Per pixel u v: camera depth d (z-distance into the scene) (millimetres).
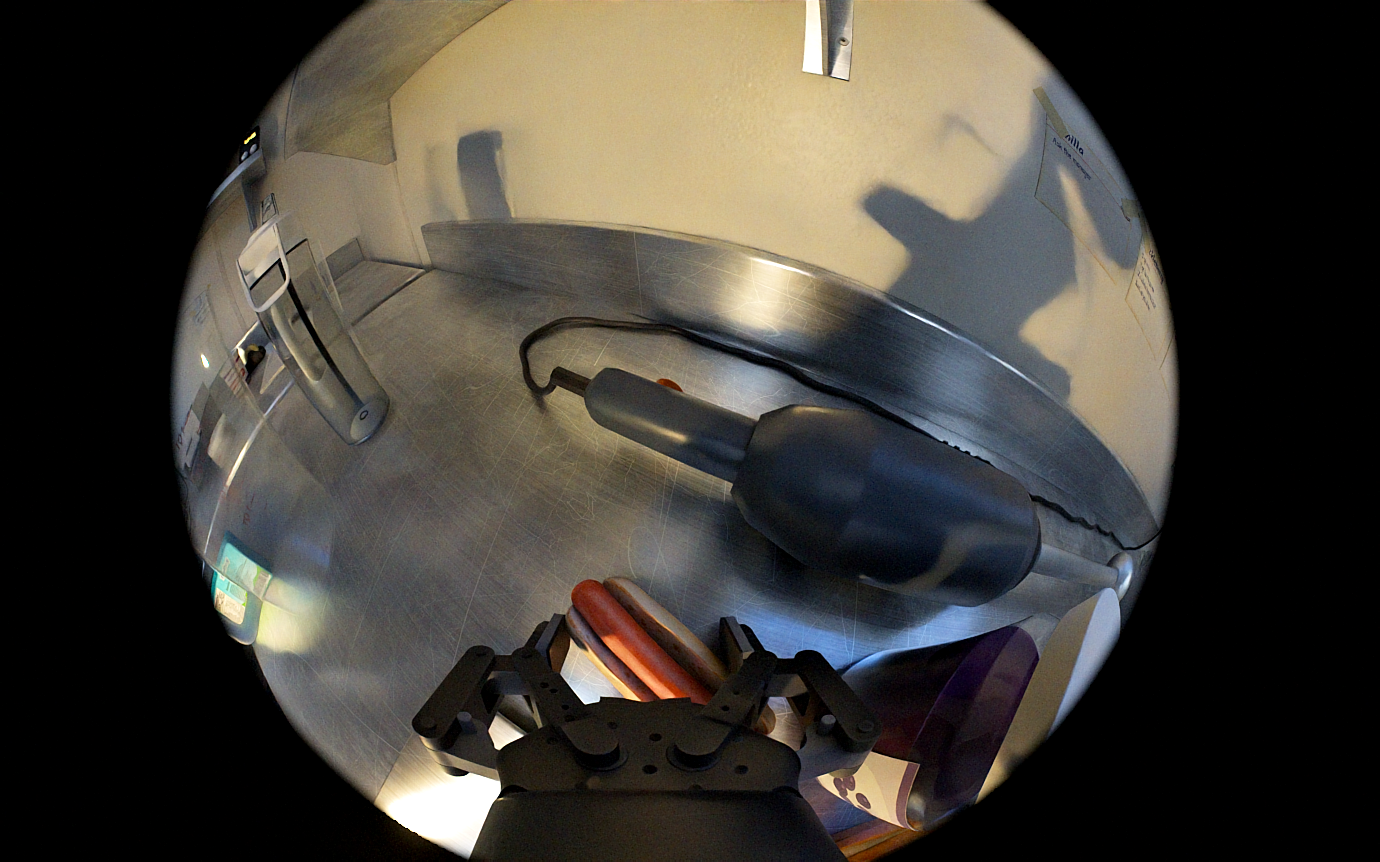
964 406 220
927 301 207
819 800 51
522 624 137
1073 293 97
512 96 214
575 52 163
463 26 112
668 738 52
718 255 255
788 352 289
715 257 257
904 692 61
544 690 63
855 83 118
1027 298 140
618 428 185
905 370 237
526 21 129
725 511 196
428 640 114
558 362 289
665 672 104
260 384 248
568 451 223
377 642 98
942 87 79
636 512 194
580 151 251
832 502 119
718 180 228
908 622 132
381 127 255
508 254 367
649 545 179
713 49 138
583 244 307
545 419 242
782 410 159
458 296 392
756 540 182
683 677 103
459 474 201
